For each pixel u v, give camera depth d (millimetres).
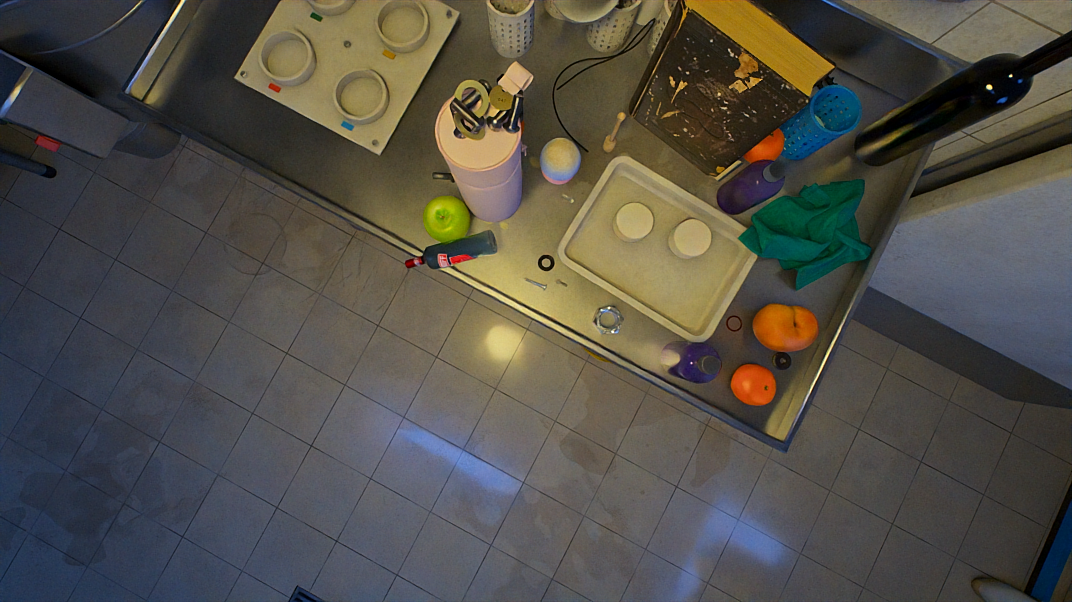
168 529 1491
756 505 1495
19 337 1537
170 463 1507
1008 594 1407
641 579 1479
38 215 1568
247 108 746
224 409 1519
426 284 1549
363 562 1483
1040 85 634
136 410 1519
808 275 714
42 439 1512
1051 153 675
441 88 749
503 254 728
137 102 716
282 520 1493
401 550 1486
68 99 846
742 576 1479
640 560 1483
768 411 710
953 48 646
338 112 731
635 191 733
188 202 1571
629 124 744
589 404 1519
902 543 1486
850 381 1524
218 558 1484
